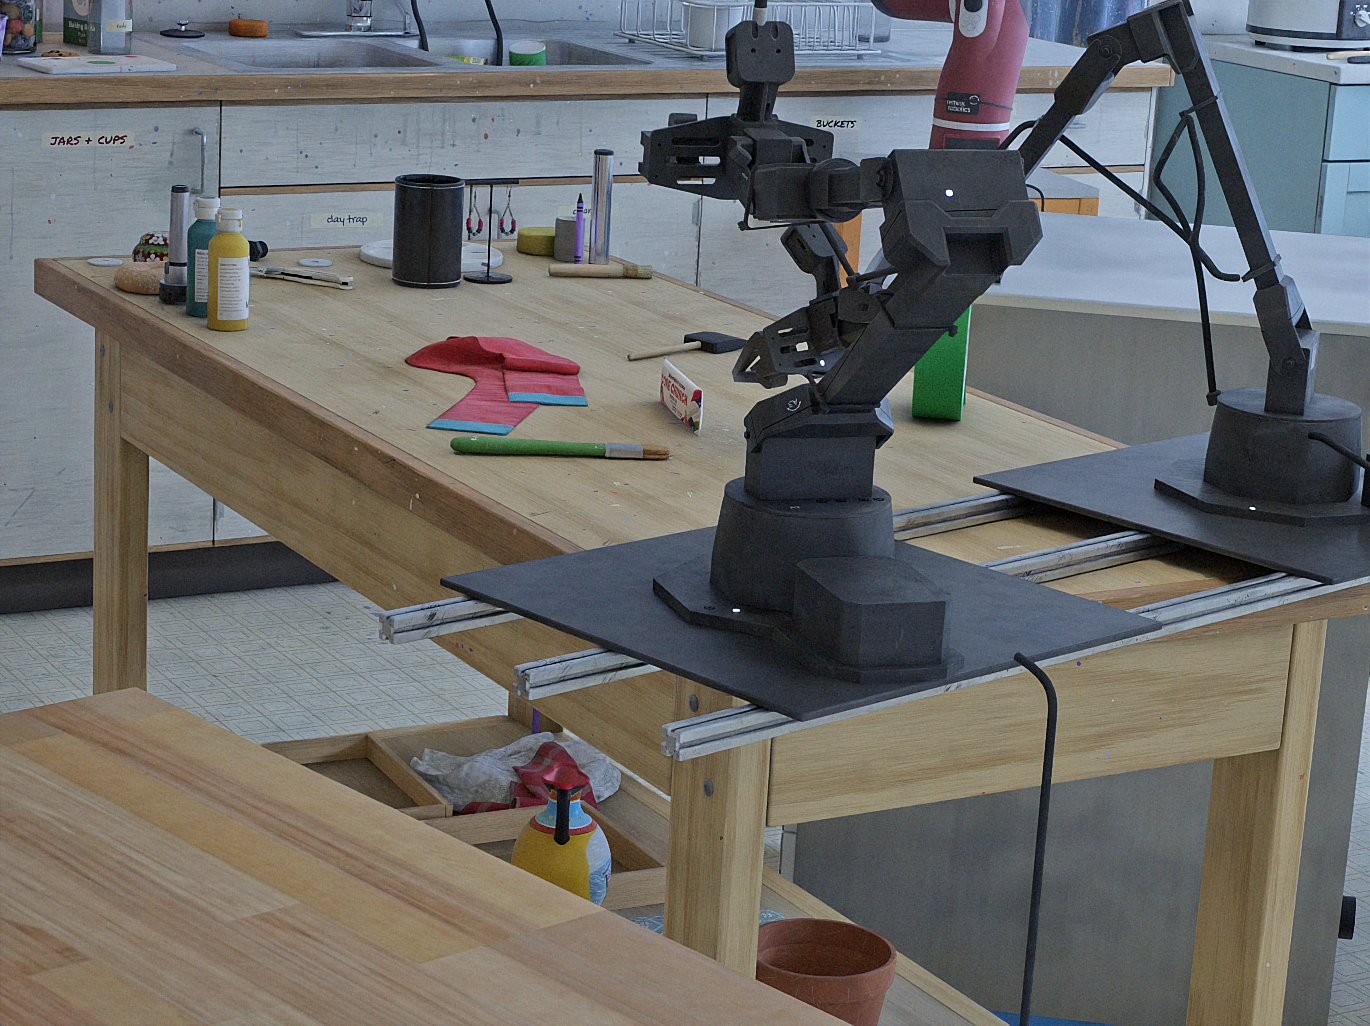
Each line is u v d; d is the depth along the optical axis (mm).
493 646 2703
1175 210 2613
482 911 1539
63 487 5011
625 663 2146
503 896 1560
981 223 1956
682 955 1498
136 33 5446
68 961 1450
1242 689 2608
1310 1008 3614
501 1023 1409
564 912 1543
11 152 4827
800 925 3004
